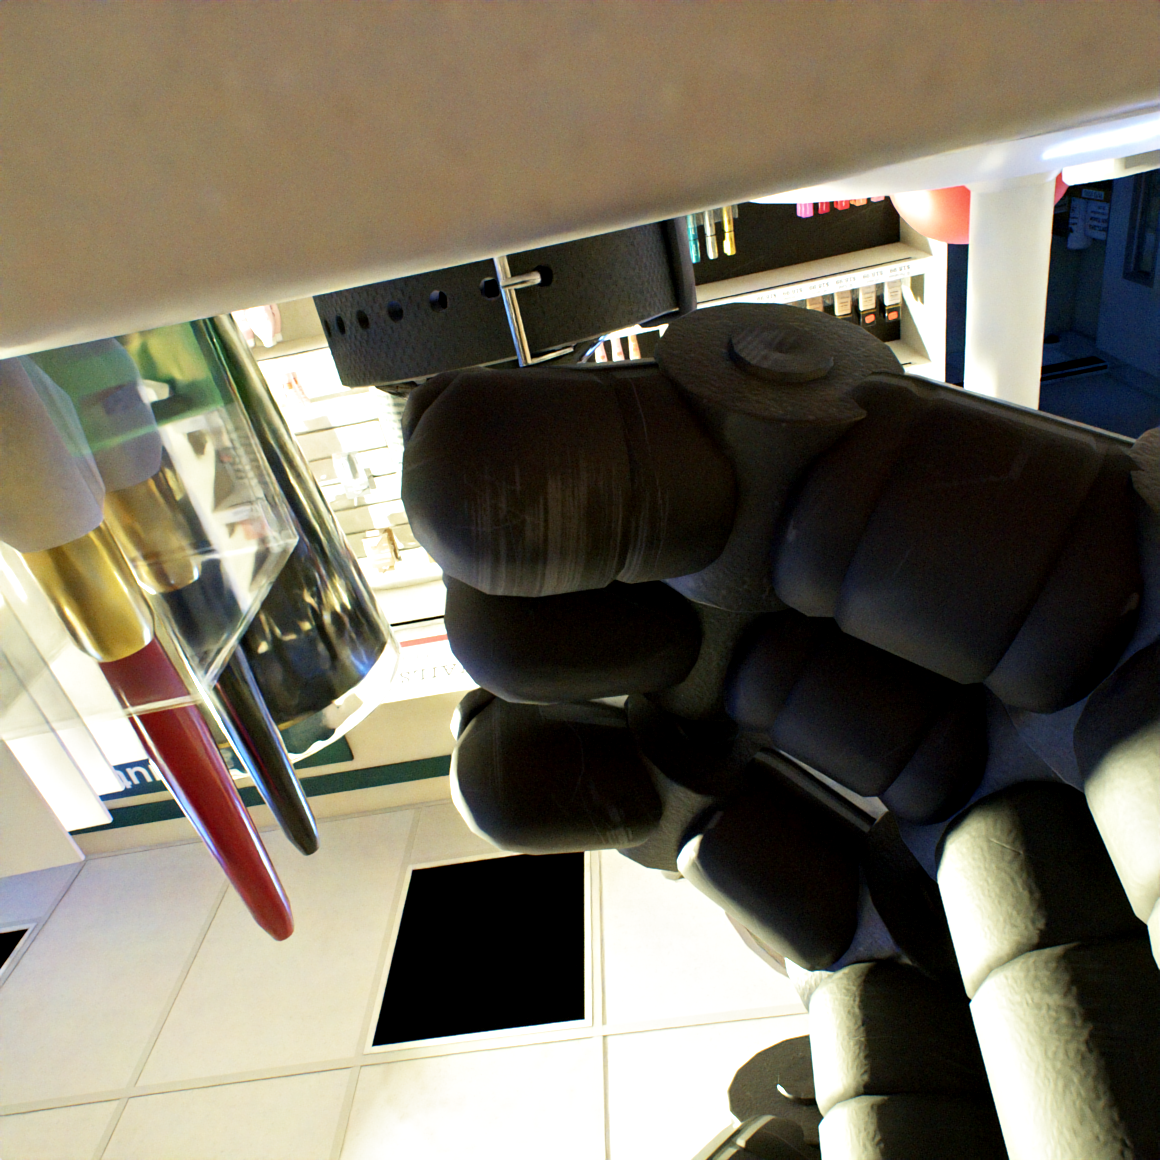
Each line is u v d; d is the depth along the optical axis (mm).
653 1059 1953
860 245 1962
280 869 2725
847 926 72
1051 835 53
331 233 53
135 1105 2123
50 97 50
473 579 50
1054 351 5356
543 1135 1860
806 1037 92
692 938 2201
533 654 63
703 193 53
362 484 2130
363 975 2309
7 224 53
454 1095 1974
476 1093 1968
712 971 2111
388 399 285
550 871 2482
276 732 222
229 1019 2279
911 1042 64
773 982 2055
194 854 2873
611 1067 1956
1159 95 51
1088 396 4660
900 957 68
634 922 2278
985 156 145
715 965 2123
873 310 1852
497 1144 1863
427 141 51
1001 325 215
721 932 2200
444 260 55
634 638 65
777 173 52
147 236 54
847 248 1966
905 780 63
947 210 293
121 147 51
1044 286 211
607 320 123
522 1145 1851
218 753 191
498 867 2536
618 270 123
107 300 56
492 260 116
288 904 213
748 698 66
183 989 2396
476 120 50
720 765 76
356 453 2089
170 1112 2087
